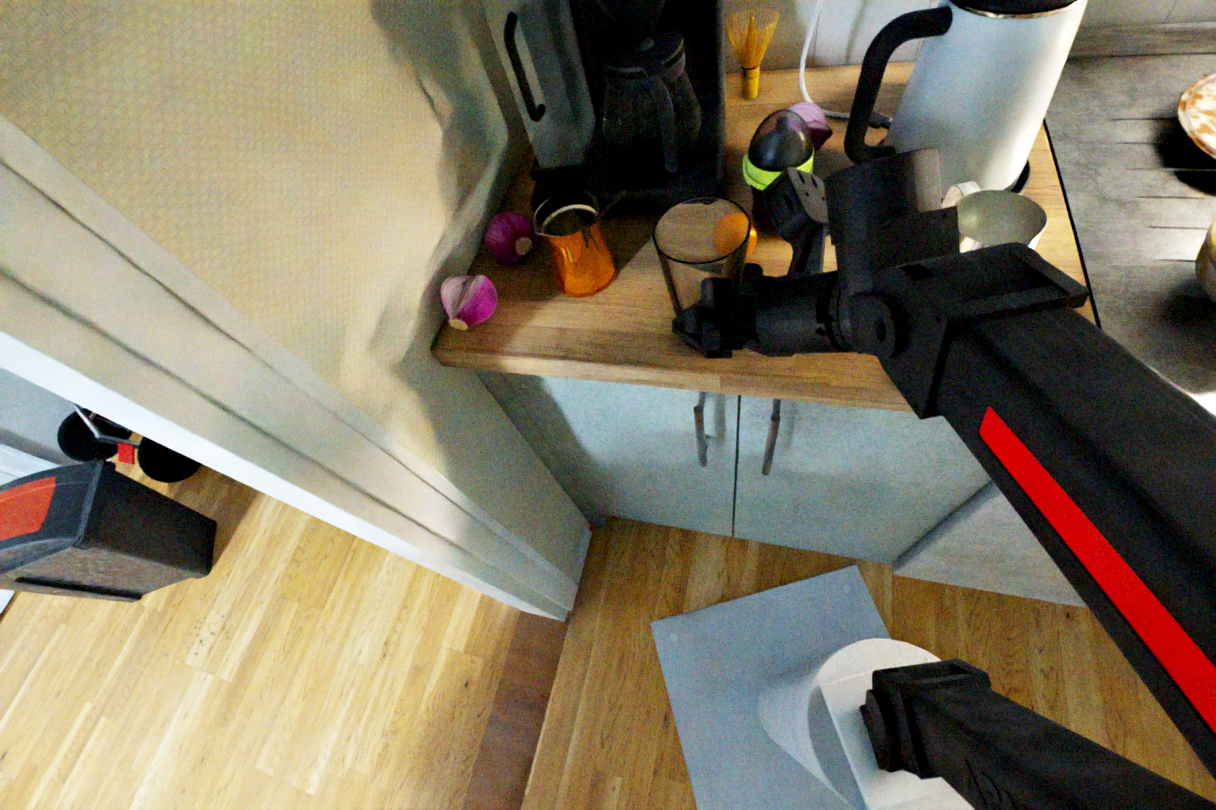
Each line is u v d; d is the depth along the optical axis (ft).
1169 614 0.429
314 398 1.586
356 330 1.788
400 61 1.815
